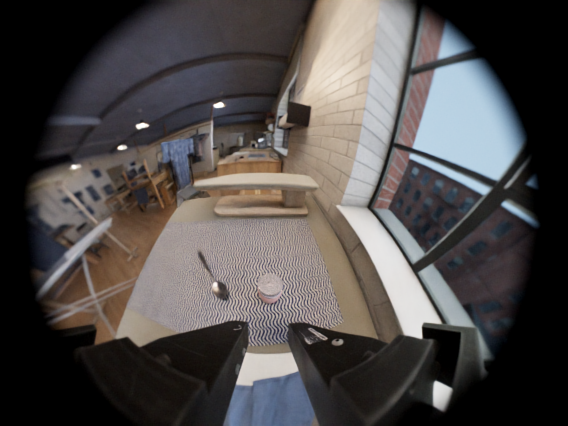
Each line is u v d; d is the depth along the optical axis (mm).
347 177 314
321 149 442
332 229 415
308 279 254
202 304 151
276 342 117
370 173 292
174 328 68
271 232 371
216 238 319
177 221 338
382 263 183
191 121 2333
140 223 1022
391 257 194
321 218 458
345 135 259
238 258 281
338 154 332
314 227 412
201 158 2838
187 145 1620
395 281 132
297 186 372
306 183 385
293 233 378
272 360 79
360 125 176
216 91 964
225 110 2439
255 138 6665
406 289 103
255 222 398
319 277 259
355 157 251
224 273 237
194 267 221
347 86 123
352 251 302
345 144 277
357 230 278
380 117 133
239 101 1870
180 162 1547
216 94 1093
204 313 135
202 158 2864
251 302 193
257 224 392
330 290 226
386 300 119
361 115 152
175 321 82
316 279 254
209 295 177
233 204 440
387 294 115
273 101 2118
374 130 173
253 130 6153
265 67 517
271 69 573
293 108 420
